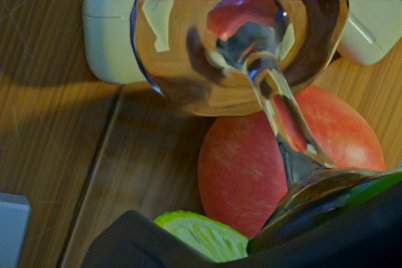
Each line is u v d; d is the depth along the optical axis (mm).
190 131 456
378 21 444
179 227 168
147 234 142
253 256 82
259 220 400
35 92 424
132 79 416
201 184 424
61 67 424
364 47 446
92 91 433
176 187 464
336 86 474
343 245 67
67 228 452
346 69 473
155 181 459
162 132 451
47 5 413
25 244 447
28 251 449
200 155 428
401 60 482
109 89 436
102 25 402
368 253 66
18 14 410
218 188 410
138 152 451
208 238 174
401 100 490
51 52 421
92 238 458
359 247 66
